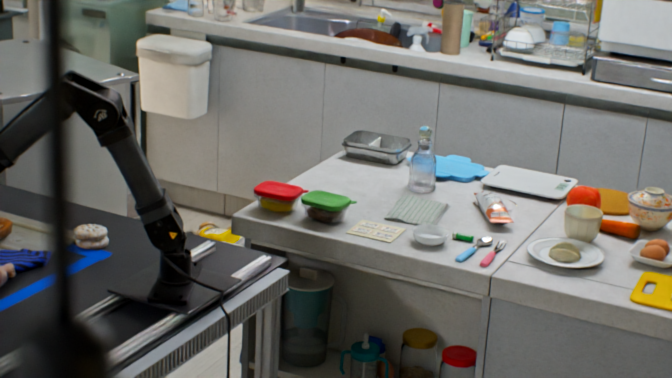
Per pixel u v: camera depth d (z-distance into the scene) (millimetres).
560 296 2514
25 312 2244
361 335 3011
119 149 2200
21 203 2769
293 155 4846
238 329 4168
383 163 3237
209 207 5194
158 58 4772
